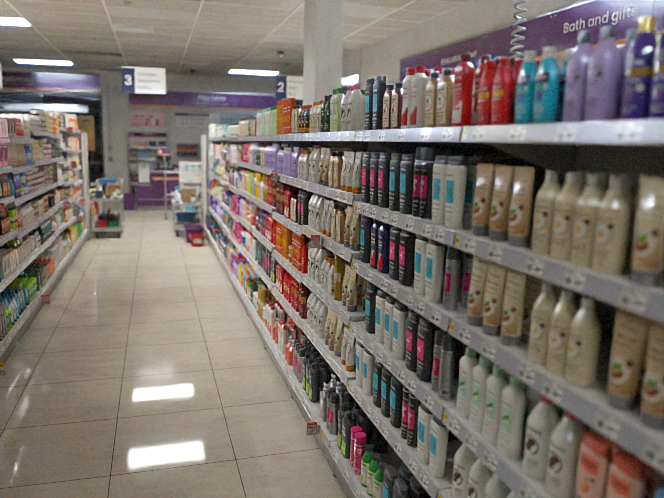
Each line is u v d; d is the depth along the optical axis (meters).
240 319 5.108
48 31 8.983
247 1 6.948
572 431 1.261
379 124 2.259
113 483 2.595
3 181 4.255
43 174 5.837
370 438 2.552
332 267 2.935
